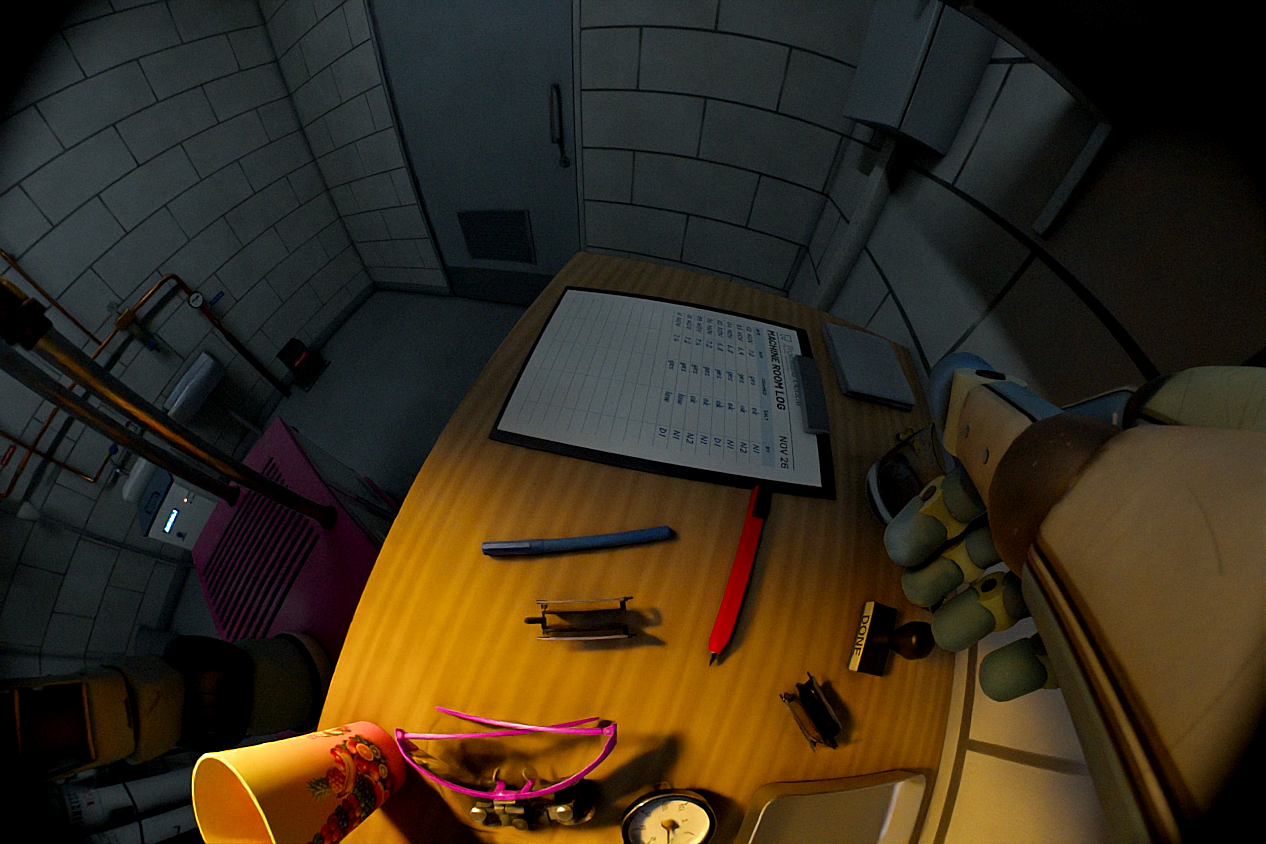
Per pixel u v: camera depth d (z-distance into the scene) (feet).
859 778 0.324
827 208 2.562
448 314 5.448
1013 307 0.564
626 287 1.273
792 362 1.071
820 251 2.717
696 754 0.441
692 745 0.455
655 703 0.518
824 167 2.296
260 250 2.813
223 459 0.678
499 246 4.451
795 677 0.537
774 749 0.433
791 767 0.397
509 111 2.549
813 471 0.836
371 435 3.932
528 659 0.560
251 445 3.536
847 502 0.793
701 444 0.872
